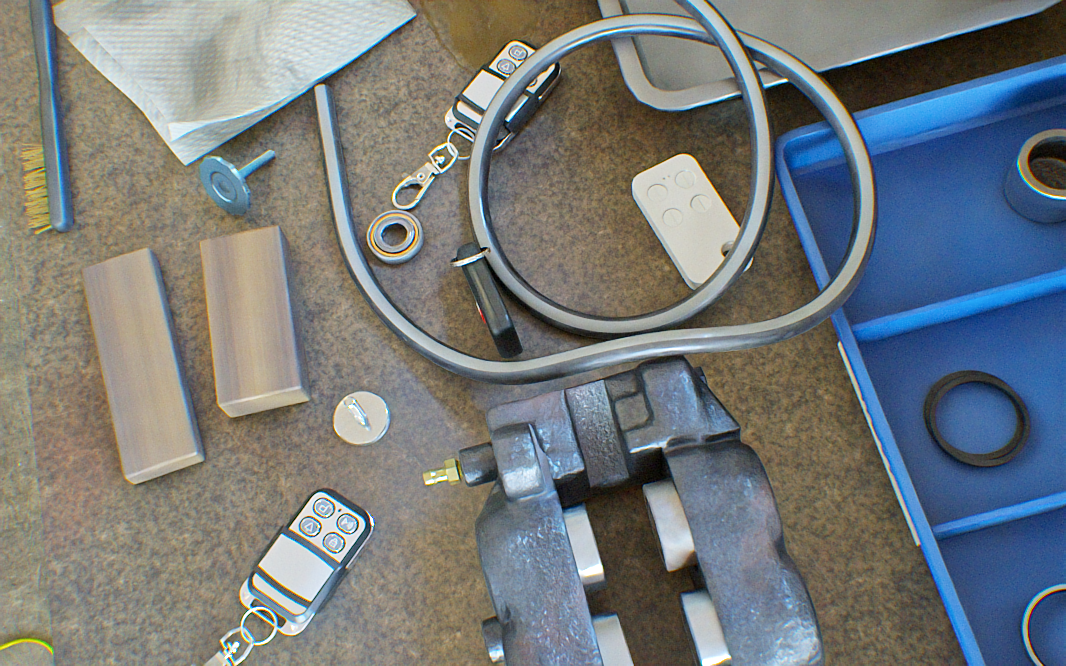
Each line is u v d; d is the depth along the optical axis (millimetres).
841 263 637
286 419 679
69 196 740
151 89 762
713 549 554
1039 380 645
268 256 693
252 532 657
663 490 575
